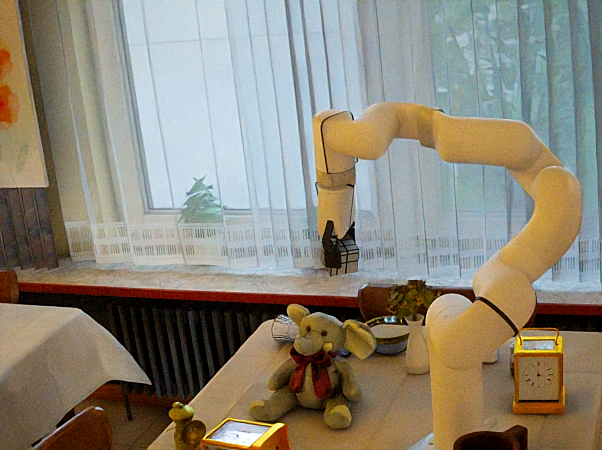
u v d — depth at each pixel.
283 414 2.114
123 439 3.593
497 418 2.008
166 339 3.507
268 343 2.473
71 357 2.731
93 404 3.876
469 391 1.796
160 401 3.798
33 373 2.576
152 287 3.339
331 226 1.926
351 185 1.922
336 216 1.922
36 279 3.532
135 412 3.782
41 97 3.533
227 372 2.345
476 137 1.759
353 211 1.991
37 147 3.307
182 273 3.434
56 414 2.650
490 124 1.761
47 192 3.667
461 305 1.754
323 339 2.098
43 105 3.542
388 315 2.580
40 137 3.594
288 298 3.152
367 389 2.193
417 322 2.195
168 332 3.445
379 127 1.819
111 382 3.873
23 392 2.525
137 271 3.500
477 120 1.777
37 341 2.628
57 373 2.672
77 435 2.051
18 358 2.539
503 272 1.695
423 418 2.046
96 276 3.496
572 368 2.169
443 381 1.796
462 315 1.683
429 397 2.127
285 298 3.156
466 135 1.765
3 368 2.485
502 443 1.631
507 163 1.763
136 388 3.582
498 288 1.665
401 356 2.326
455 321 1.687
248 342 2.491
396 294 2.199
